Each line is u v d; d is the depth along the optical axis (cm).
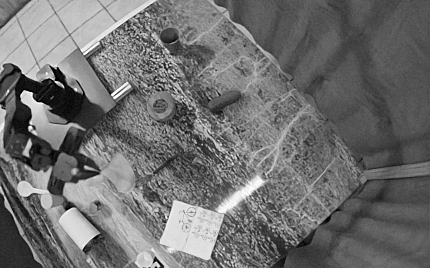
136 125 98.4
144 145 96.8
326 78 81.9
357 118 80.5
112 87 101.7
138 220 91.6
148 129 98.0
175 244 88.6
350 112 81.5
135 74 102.5
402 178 69.1
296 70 94.6
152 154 96.1
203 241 88.4
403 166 67.6
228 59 102.8
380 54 53.0
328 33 64.9
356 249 58.6
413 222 49.1
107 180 94.5
